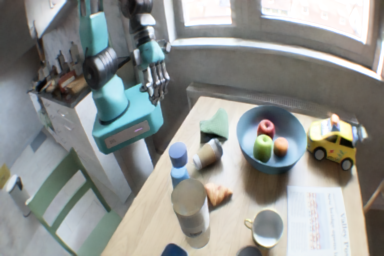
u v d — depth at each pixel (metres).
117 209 1.396
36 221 1.265
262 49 0.801
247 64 0.919
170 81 1.252
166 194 0.567
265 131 0.592
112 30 1.235
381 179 0.669
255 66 0.901
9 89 1.996
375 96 0.540
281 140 0.572
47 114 1.779
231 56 0.942
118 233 0.477
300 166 0.536
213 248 0.418
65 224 1.277
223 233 0.444
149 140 1.700
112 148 0.613
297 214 0.416
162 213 0.518
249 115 0.674
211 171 0.606
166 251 0.350
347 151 0.428
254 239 0.369
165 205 0.538
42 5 1.017
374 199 0.440
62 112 1.174
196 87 1.068
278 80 0.870
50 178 0.571
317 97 0.784
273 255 0.365
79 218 1.333
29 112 2.621
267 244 0.385
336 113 0.685
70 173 0.669
